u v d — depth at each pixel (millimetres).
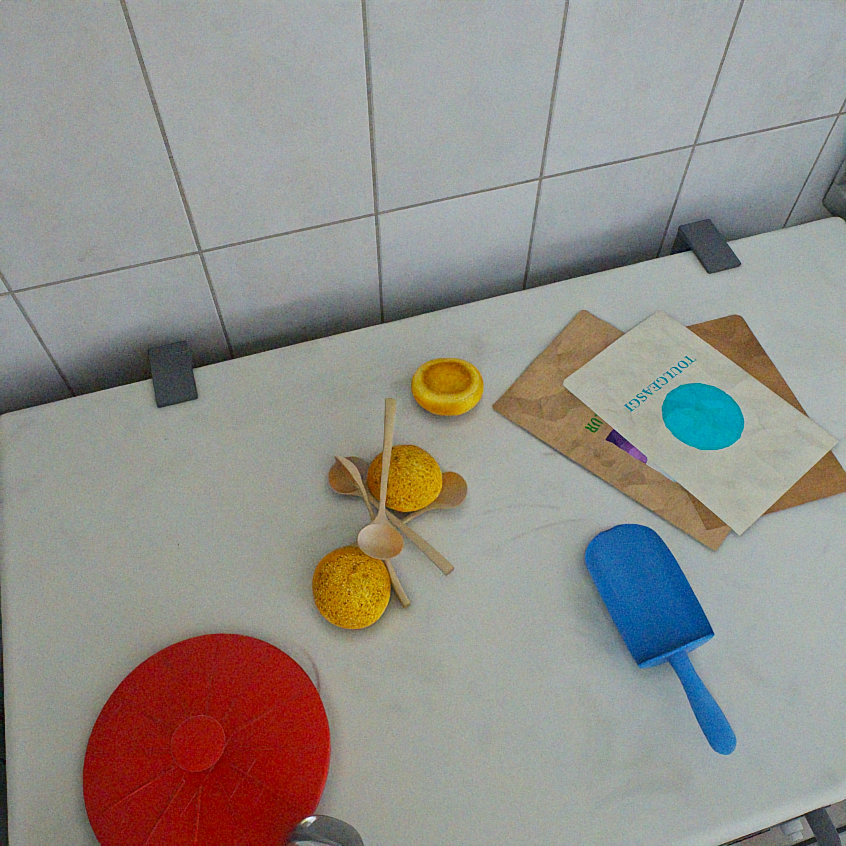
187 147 793
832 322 953
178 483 839
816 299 972
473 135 884
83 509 823
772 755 694
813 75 962
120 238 855
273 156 830
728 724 675
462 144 890
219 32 711
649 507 818
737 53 901
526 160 936
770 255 1012
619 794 677
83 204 809
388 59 781
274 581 781
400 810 671
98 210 820
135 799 655
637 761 691
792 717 711
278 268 956
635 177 1011
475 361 924
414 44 776
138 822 647
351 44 757
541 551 797
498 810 671
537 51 823
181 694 699
